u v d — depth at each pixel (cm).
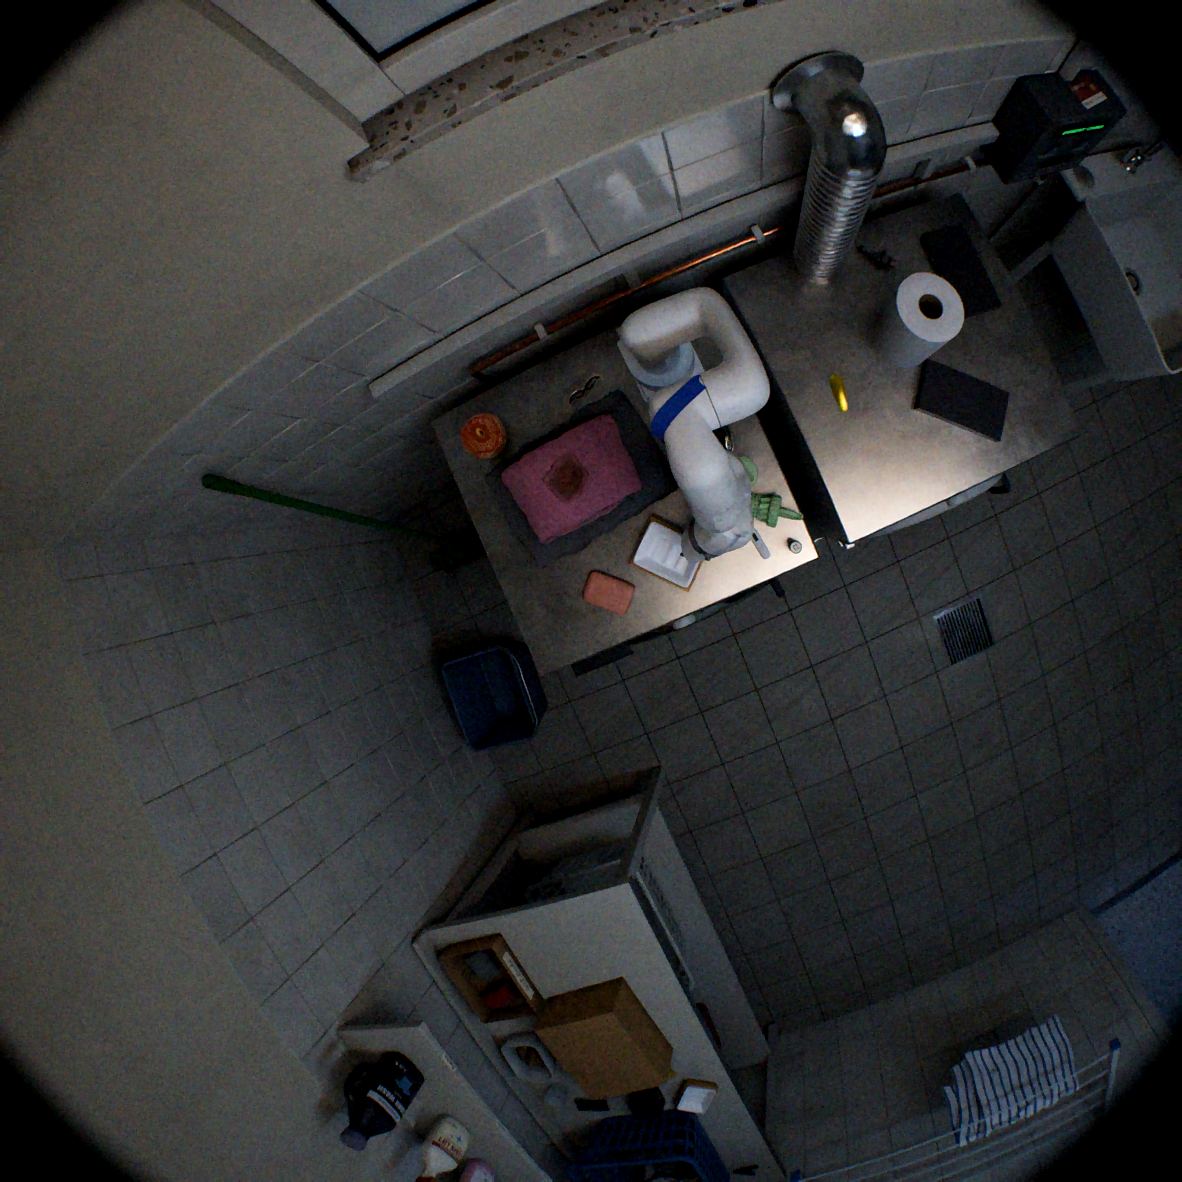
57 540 104.0
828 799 226.8
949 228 110.3
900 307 97.5
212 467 117.9
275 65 39.7
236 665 148.7
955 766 215.4
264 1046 101.5
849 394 122.4
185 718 126.4
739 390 88.8
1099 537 194.8
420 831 190.6
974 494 136.7
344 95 51.3
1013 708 208.6
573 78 58.3
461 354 117.5
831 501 125.7
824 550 218.9
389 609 229.2
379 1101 101.0
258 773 140.8
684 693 233.9
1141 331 115.9
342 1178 93.6
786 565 128.7
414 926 166.5
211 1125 77.5
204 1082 83.1
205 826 118.7
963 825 216.4
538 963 157.8
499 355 129.3
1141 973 198.1
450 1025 156.4
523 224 87.2
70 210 40.0
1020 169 90.8
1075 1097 116.8
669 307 100.9
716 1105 152.8
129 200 44.4
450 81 54.5
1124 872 200.0
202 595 146.0
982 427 114.3
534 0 47.2
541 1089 163.9
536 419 136.0
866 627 218.3
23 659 90.9
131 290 57.5
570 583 138.1
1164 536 186.7
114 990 78.4
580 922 153.8
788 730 227.5
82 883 84.3
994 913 215.7
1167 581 188.0
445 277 93.4
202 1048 88.0
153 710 118.5
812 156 78.3
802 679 224.8
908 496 122.1
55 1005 65.1
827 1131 169.6
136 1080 70.3
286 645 170.1
